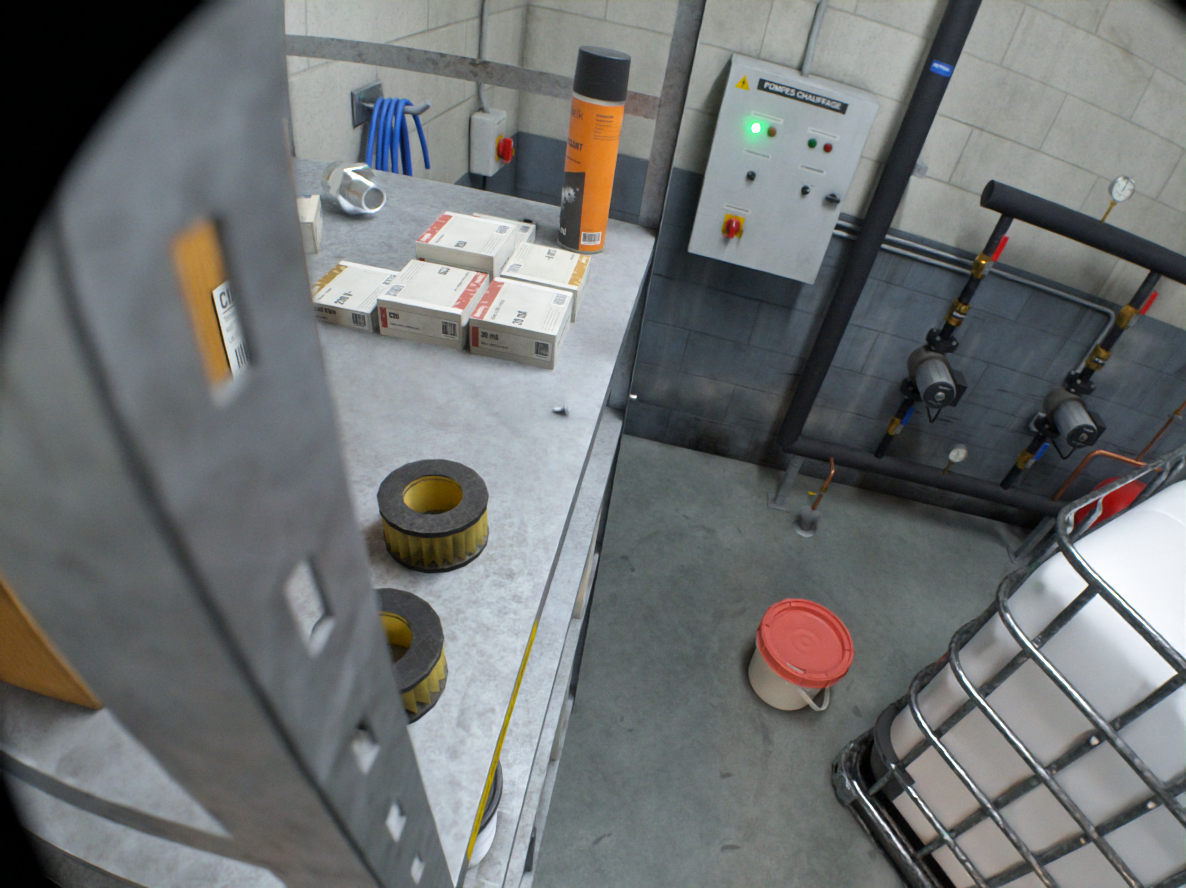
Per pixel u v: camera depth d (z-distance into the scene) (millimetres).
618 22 1818
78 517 57
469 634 410
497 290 637
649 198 905
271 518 78
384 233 757
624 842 1755
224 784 111
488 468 517
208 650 73
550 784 1723
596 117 701
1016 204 1855
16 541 61
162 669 79
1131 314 2076
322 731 106
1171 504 1467
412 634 355
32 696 308
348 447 498
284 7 723
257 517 74
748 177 1927
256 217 60
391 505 414
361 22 986
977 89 1858
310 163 870
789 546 2720
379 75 1110
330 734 110
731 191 1975
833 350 2291
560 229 815
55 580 66
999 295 2351
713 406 2837
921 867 1765
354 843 133
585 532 951
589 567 1221
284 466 78
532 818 1015
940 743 1565
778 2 1746
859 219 2206
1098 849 1272
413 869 310
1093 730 1227
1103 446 2797
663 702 2082
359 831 135
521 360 624
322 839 129
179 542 60
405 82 1219
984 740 1474
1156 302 2284
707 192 1983
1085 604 1163
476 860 603
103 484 53
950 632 2585
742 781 1956
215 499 65
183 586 63
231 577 71
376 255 715
